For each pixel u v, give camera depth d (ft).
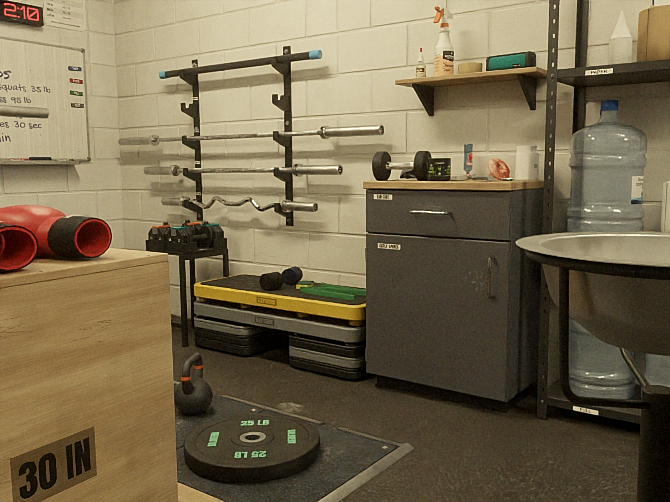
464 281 8.396
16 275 3.886
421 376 8.918
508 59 8.813
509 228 7.989
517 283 8.308
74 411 4.250
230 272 12.961
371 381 9.741
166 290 4.844
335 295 10.144
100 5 13.976
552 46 7.708
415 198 8.690
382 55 10.420
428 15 9.883
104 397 4.440
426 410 8.571
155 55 13.603
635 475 6.739
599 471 6.833
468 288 8.373
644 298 2.131
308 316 10.296
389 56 10.347
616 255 2.914
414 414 8.437
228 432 7.421
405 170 9.479
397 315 9.044
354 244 11.118
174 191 13.690
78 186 13.841
